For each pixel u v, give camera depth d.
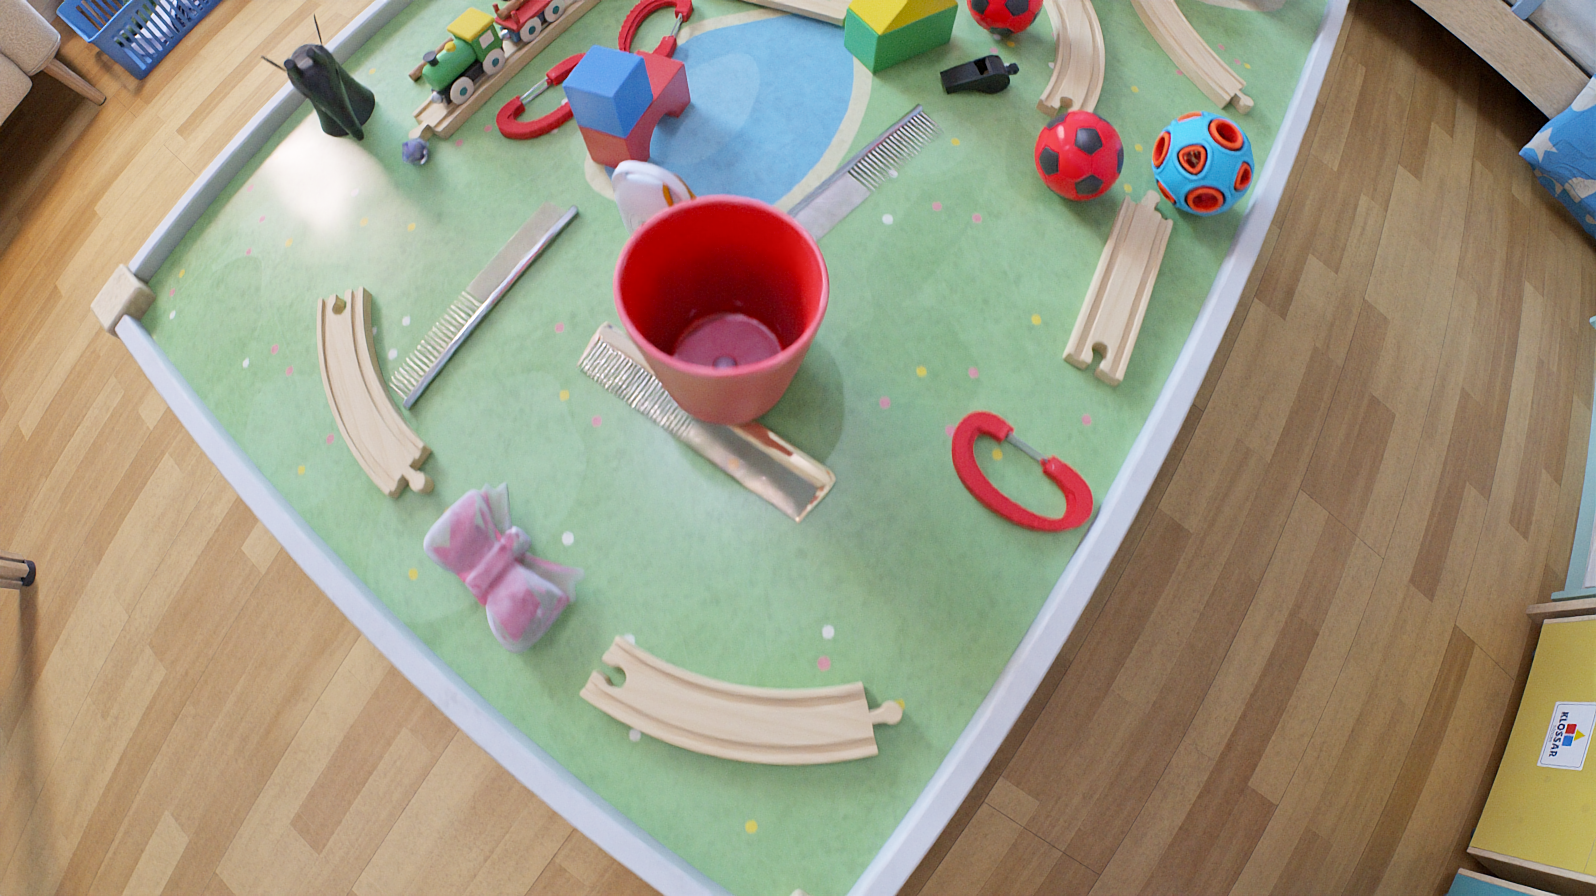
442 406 0.410
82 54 1.136
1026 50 0.487
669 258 0.358
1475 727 0.785
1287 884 0.742
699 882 0.333
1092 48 0.475
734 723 0.357
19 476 0.861
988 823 0.773
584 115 0.401
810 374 0.416
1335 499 0.873
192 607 0.818
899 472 0.402
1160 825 0.768
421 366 0.417
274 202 0.452
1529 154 0.969
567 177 0.452
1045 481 0.402
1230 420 0.899
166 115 1.054
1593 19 0.793
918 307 0.428
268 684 0.796
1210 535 0.859
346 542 0.389
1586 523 0.842
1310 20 0.519
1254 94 0.486
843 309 0.427
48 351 0.922
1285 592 0.840
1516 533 0.861
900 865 0.333
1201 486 0.876
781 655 0.377
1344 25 1.137
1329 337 0.937
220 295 0.432
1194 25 0.505
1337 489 0.876
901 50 0.465
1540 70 0.870
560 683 0.372
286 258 0.439
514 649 0.359
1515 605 0.831
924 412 0.411
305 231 0.444
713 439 0.403
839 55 0.481
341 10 1.105
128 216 0.991
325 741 0.781
